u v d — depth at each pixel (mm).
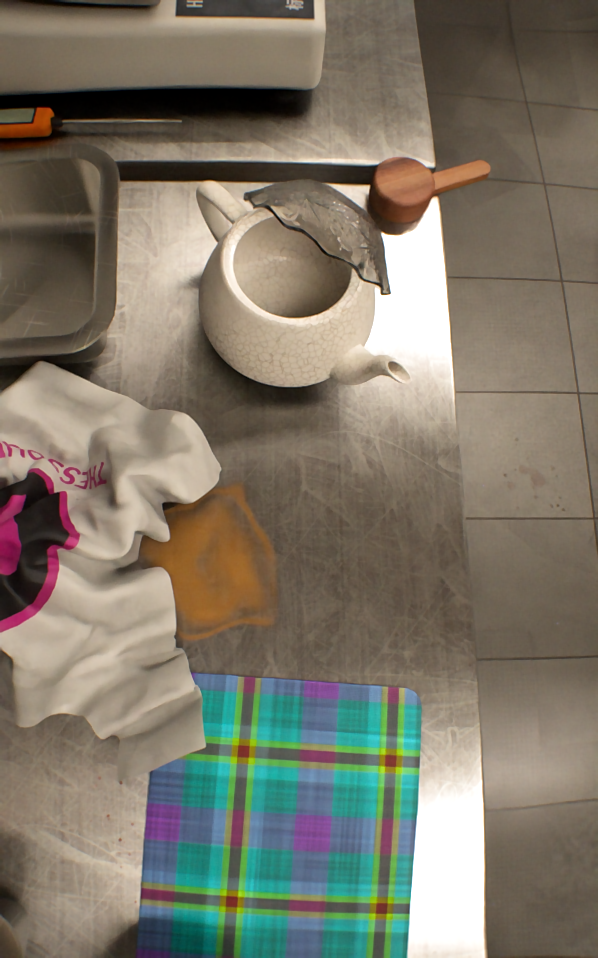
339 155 517
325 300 476
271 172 526
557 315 1451
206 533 433
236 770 396
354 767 400
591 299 1467
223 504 440
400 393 467
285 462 449
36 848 379
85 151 431
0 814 383
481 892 385
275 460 449
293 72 491
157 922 370
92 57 466
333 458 452
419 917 379
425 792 400
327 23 557
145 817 388
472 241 1489
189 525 434
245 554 431
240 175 529
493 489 1339
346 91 535
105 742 398
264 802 392
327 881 381
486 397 1391
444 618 428
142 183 501
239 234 402
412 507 446
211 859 382
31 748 394
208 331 426
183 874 378
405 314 483
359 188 509
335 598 427
